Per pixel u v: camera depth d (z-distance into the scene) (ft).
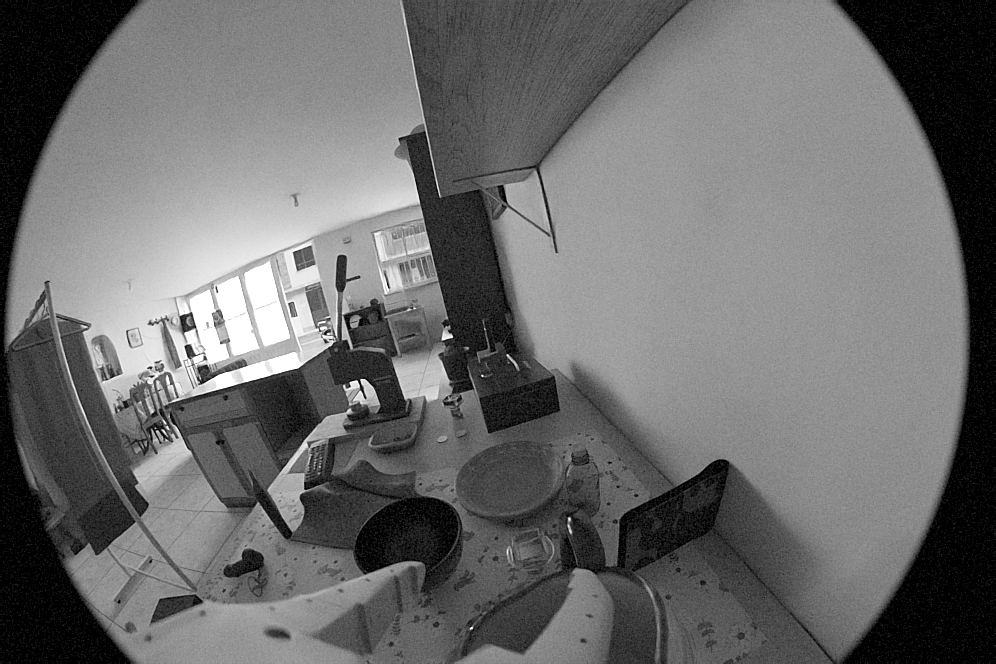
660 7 0.369
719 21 0.300
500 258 4.290
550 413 1.886
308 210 10.158
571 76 0.726
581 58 0.623
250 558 0.862
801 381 0.433
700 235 0.676
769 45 0.238
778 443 0.506
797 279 0.409
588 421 1.694
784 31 0.190
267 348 15.687
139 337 9.954
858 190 0.217
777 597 0.408
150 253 6.203
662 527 0.691
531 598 0.483
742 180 0.475
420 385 10.649
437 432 1.985
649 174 0.799
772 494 0.514
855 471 0.274
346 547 1.046
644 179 0.834
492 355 3.892
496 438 1.765
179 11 0.899
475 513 1.091
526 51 0.580
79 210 2.192
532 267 2.635
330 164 7.061
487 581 0.839
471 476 1.401
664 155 0.699
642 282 1.040
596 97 0.889
